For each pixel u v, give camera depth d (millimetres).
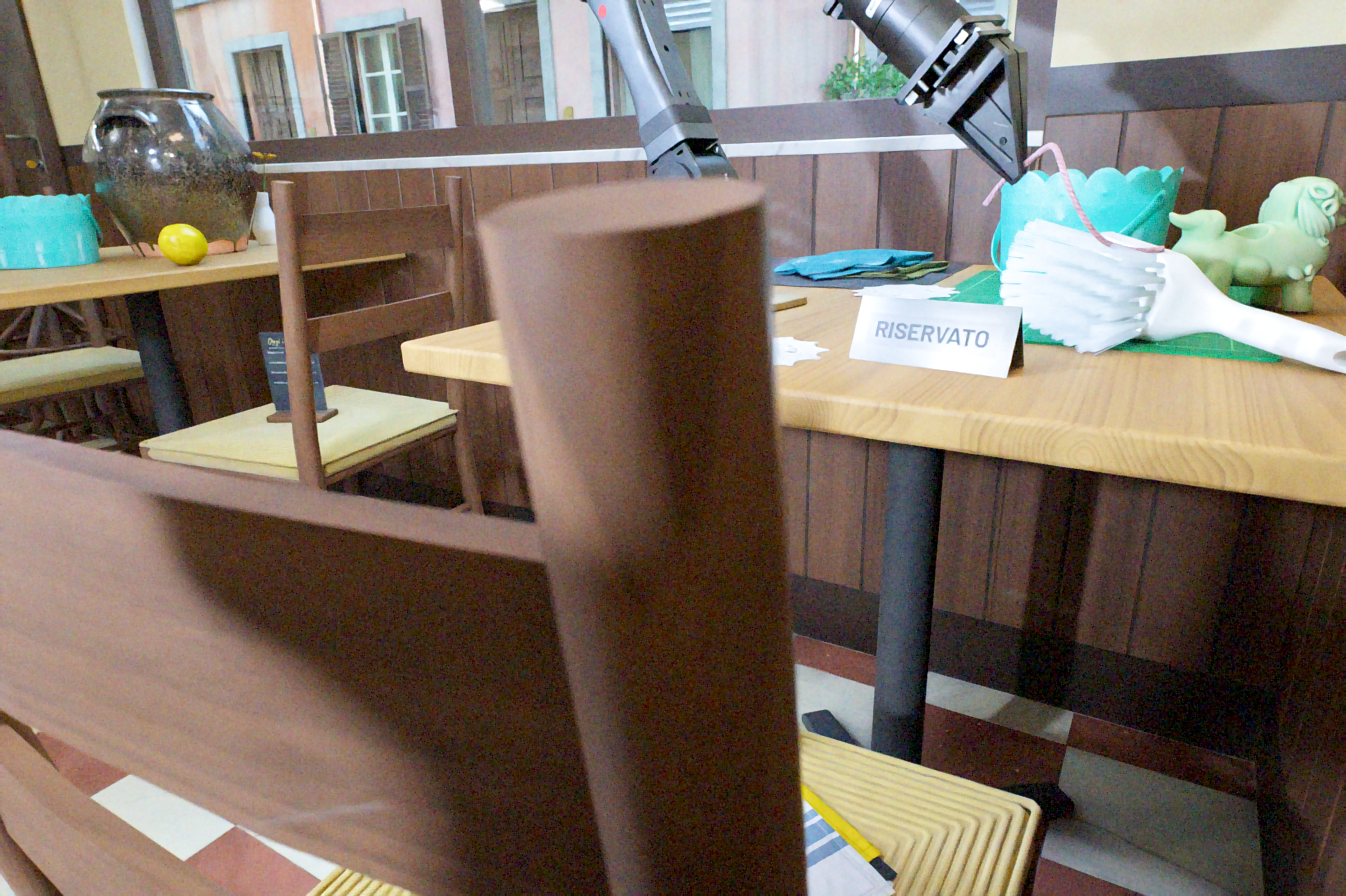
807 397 538
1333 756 816
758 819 99
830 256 1117
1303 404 479
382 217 1256
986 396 514
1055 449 465
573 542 82
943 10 610
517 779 120
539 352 73
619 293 68
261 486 133
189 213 1584
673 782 93
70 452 153
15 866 334
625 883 107
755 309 75
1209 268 721
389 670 123
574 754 114
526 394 78
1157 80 1041
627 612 83
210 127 1587
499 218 76
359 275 1958
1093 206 846
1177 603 1218
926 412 499
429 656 119
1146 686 1278
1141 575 1234
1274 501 1113
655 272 68
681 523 79
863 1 629
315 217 1157
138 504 135
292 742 139
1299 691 1015
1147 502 1197
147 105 1528
